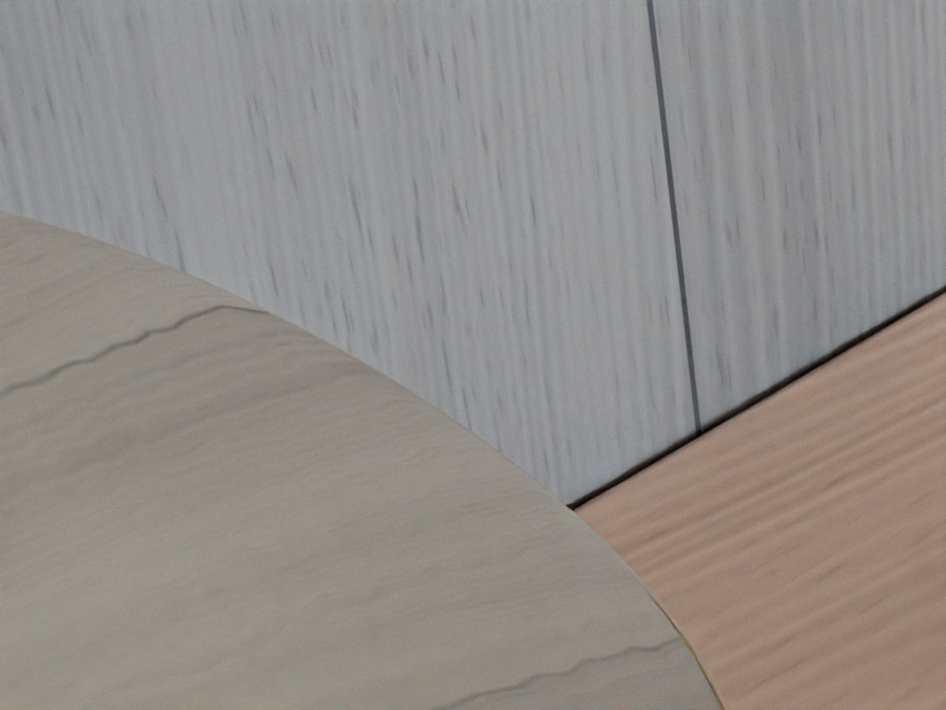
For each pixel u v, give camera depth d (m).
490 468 0.188
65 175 0.332
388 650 0.155
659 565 0.394
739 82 0.395
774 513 0.400
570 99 0.376
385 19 0.351
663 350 0.409
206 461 0.165
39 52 0.322
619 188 0.389
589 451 0.409
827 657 0.374
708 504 0.404
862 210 0.423
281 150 0.350
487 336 0.386
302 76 0.347
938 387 0.418
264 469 0.168
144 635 0.143
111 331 0.177
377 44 0.352
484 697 0.155
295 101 0.348
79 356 0.170
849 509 0.398
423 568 0.167
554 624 0.169
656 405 0.414
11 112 0.323
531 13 0.365
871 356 0.427
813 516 0.398
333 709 0.146
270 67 0.343
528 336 0.391
